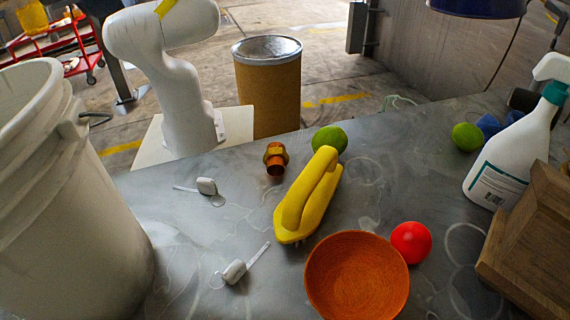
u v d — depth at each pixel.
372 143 0.520
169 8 0.465
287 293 0.318
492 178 0.363
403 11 2.283
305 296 0.315
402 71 2.572
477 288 0.306
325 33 3.581
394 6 2.374
